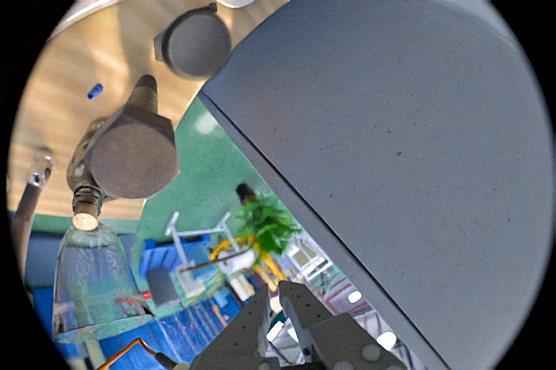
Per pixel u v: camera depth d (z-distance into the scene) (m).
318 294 9.704
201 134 1.011
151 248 1.232
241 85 0.199
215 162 1.306
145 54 0.063
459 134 0.073
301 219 0.134
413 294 0.078
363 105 0.117
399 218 0.095
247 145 0.175
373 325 6.399
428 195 0.086
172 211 1.313
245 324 0.051
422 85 0.090
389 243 0.096
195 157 1.115
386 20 0.105
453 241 0.070
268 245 1.381
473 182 0.065
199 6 0.060
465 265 0.059
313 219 0.129
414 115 0.095
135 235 1.103
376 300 0.093
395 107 0.103
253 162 0.167
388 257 0.094
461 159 0.072
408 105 0.097
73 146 0.054
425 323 0.065
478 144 0.062
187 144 0.983
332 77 0.134
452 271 0.065
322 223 0.126
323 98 0.136
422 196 0.088
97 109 0.059
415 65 0.092
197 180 1.298
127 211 0.142
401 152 0.099
